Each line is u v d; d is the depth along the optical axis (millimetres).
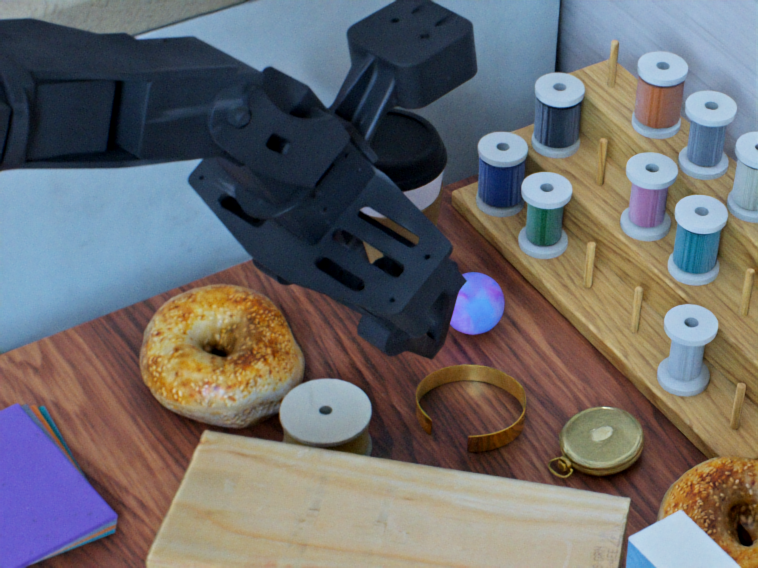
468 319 1041
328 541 823
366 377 1027
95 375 1003
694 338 1002
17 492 918
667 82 1076
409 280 809
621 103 1126
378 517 837
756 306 1047
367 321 854
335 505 839
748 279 1021
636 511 978
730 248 1064
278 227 844
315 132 780
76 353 1014
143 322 1038
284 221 824
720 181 1080
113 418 982
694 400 1028
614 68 1127
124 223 1104
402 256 816
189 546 810
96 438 970
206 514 826
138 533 926
